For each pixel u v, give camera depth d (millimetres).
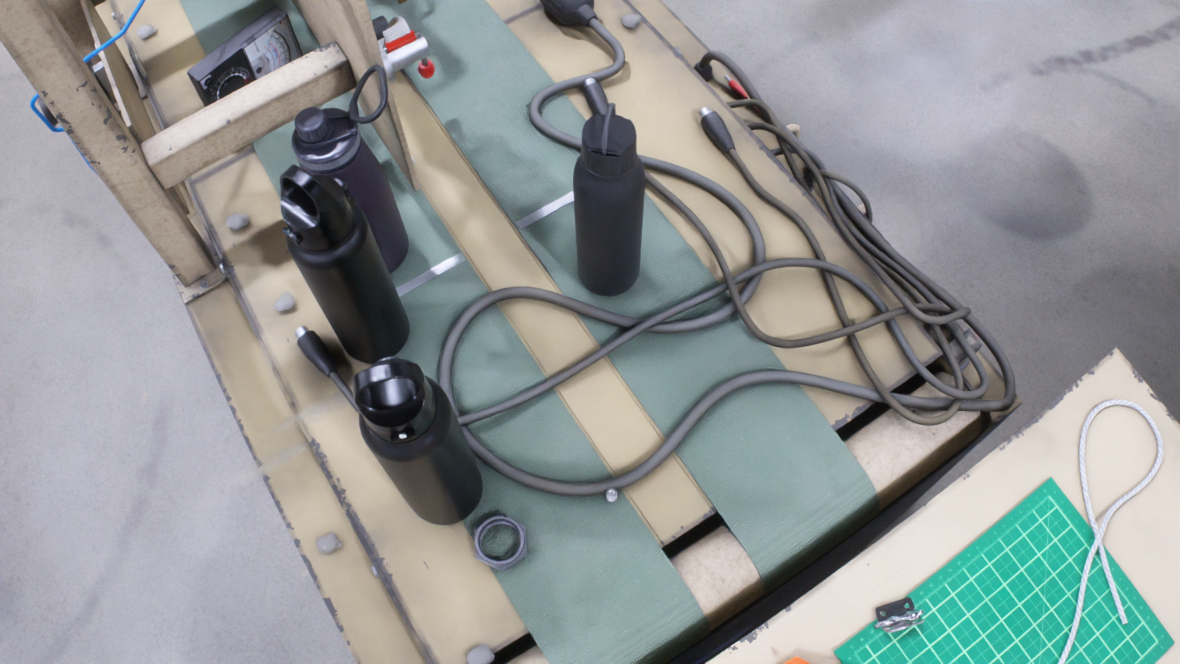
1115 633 797
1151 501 858
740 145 1123
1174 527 843
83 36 1146
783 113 2314
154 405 2004
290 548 1851
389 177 1115
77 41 1146
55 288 2156
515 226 1077
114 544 1858
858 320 1011
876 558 850
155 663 1742
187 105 1189
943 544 852
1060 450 889
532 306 1032
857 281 1018
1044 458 886
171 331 2088
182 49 1239
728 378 982
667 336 1007
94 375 2043
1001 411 969
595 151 812
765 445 947
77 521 1882
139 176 932
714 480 933
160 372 2041
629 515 920
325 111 885
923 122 2294
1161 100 2328
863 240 1110
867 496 927
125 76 1107
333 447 964
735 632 1298
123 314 2114
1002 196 2186
